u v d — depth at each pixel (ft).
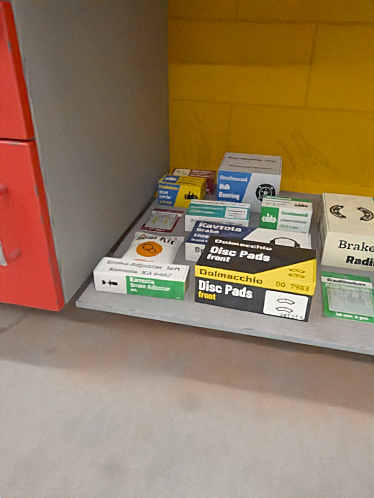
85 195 2.271
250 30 3.403
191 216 2.968
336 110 3.559
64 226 2.086
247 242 2.396
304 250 2.329
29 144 1.720
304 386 2.602
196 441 2.255
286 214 2.968
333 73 3.425
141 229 3.032
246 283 2.144
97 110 2.282
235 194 3.302
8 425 2.316
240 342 2.936
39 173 1.816
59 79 1.871
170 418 2.378
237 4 3.332
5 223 1.941
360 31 3.240
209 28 3.461
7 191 1.845
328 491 2.034
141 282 2.289
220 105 3.750
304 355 2.838
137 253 2.650
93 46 2.144
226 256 2.254
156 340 2.936
